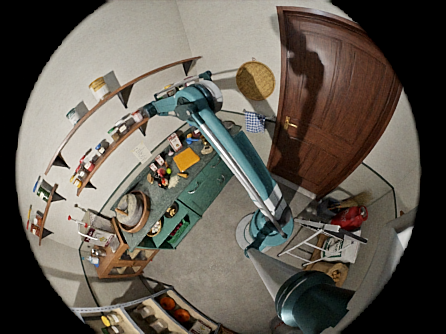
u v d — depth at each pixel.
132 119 0.801
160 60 0.679
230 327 0.536
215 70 0.927
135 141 0.921
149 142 1.055
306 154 1.132
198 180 1.131
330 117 0.646
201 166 1.059
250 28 0.407
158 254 1.332
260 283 0.921
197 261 1.234
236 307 0.755
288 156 1.349
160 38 0.512
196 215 1.432
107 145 0.697
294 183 1.614
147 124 0.949
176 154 1.240
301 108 0.809
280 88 0.724
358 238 0.287
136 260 0.926
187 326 0.523
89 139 0.532
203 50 0.766
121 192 0.964
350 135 0.576
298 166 1.340
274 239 0.561
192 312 0.694
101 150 0.598
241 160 0.325
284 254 1.077
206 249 1.324
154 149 1.140
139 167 1.067
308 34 0.251
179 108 0.252
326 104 0.605
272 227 0.443
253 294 0.842
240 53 0.651
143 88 0.733
